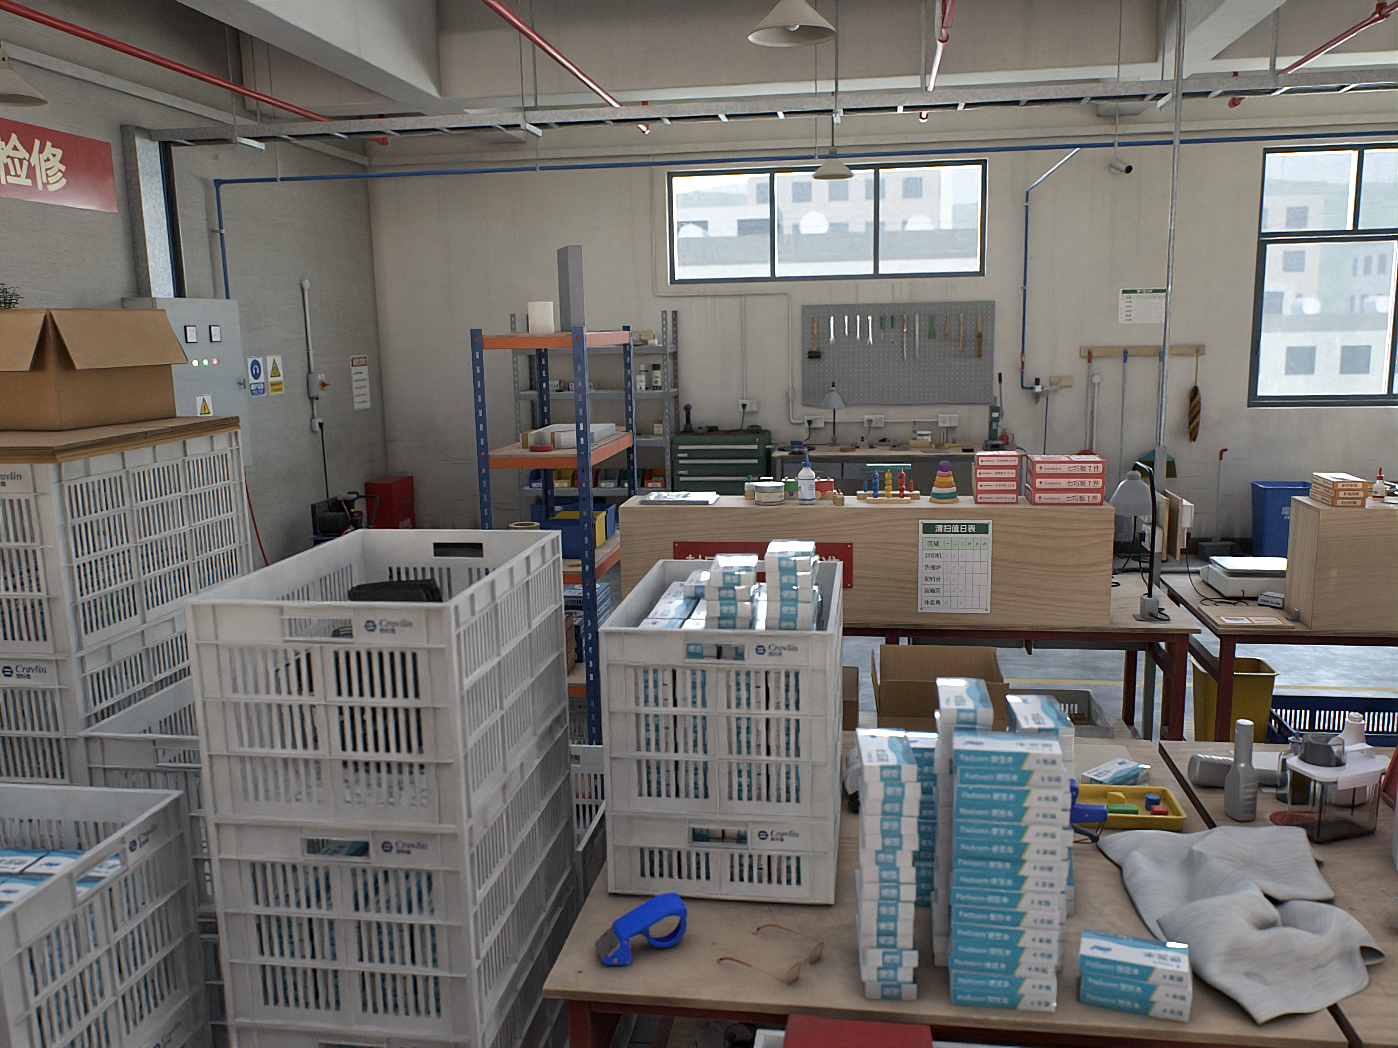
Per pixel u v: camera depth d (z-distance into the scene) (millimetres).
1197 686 4225
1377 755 2720
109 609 2366
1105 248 8301
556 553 2226
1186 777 2616
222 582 2777
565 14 6841
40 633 2255
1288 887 2031
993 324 8489
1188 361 8357
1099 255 8315
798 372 8779
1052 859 1697
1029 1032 1763
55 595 2235
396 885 1913
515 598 1976
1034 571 3783
